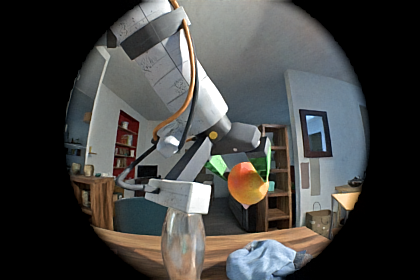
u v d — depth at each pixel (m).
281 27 1.303
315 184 1.699
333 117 1.926
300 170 1.712
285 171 1.825
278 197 2.024
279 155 2.059
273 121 4.691
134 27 0.111
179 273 0.282
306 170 1.721
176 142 0.166
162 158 4.433
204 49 1.670
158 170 4.351
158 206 1.394
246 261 0.343
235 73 2.162
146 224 1.301
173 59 0.138
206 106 0.162
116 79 2.205
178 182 0.124
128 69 1.976
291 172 4.432
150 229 1.315
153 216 1.349
